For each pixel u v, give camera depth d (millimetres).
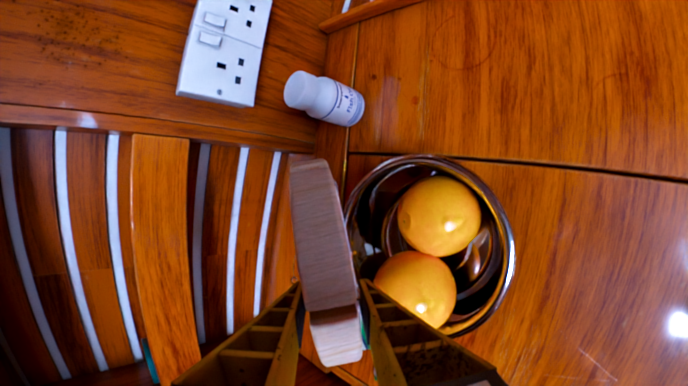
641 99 119
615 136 137
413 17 262
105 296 244
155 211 214
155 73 193
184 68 194
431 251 190
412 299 168
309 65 345
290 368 64
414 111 268
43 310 174
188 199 316
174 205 230
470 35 219
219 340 409
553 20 161
